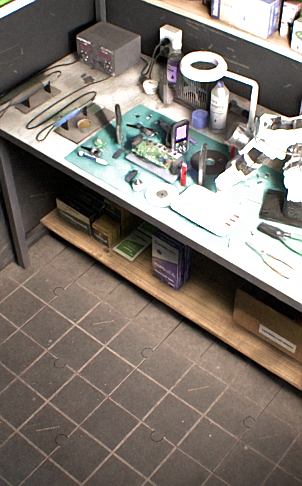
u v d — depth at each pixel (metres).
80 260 2.948
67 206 2.797
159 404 2.456
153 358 2.597
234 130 1.753
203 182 2.002
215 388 2.504
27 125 2.217
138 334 2.676
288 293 1.731
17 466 2.274
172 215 1.926
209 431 2.379
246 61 2.251
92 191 3.012
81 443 2.342
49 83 2.310
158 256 2.558
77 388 2.501
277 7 1.806
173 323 2.715
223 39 2.258
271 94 2.267
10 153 2.581
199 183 1.982
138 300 2.796
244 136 1.756
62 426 2.388
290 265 1.785
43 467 2.274
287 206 1.877
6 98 2.338
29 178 2.755
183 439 2.358
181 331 2.687
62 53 2.536
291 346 2.365
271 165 2.086
